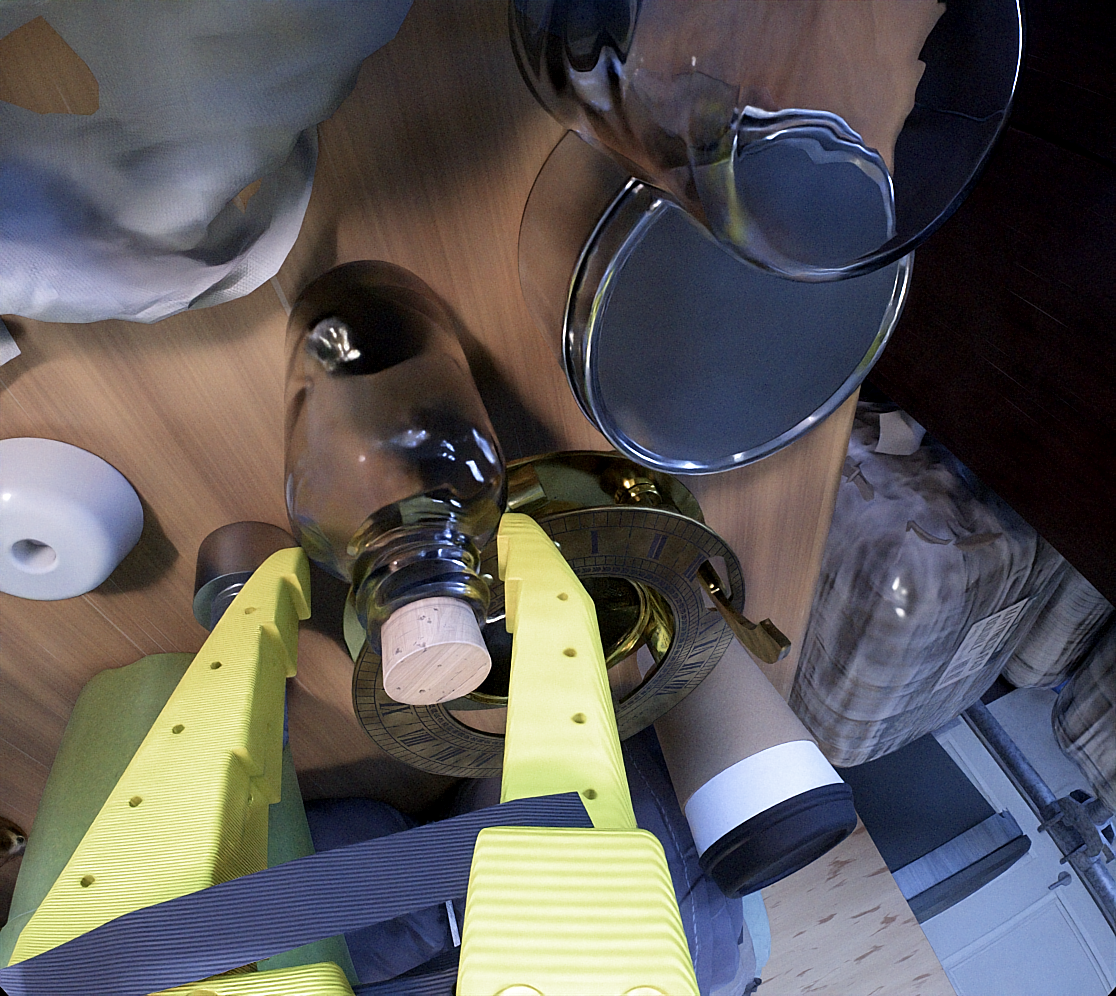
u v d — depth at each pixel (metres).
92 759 0.172
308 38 0.106
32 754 0.221
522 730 0.079
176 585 0.193
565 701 0.082
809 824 0.216
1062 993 2.109
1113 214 0.339
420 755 0.204
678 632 0.205
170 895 0.060
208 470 0.171
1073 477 0.431
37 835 0.157
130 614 0.194
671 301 0.125
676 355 0.134
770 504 0.263
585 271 0.121
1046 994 2.131
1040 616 0.851
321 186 0.136
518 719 0.080
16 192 0.113
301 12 0.097
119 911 0.058
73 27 0.101
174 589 0.194
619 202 0.117
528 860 0.057
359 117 0.130
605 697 0.084
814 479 0.262
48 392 0.143
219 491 0.177
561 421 0.200
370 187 0.139
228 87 0.106
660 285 0.122
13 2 0.080
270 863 0.168
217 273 0.133
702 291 0.126
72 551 0.153
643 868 0.056
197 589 0.172
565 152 0.139
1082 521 0.434
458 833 0.059
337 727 0.269
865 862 1.127
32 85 0.105
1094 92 0.319
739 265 0.125
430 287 0.159
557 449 0.207
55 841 0.152
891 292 0.142
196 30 0.098
